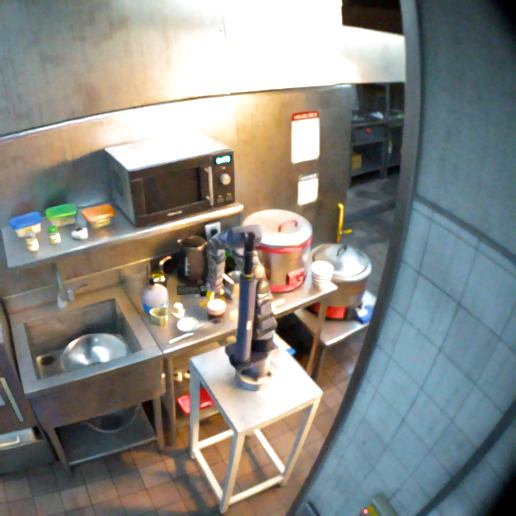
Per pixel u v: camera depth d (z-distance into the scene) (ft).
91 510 6.473
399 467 2.081
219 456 7.073
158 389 6.367
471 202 1.388
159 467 7.105
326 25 3.988
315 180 7.799
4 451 6.842
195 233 7.597
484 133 1.197
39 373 7.030
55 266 6.183
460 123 1.323
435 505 1.576
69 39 3.497
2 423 6.470
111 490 6.807
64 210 6.277
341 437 2.806
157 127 6.471
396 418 2.134
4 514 6.507
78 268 7.288
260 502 6.013
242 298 4.241
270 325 4.701
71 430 7.566
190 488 6.587
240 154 7.076
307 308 8.190
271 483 5.906
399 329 2.065
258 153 7.167
